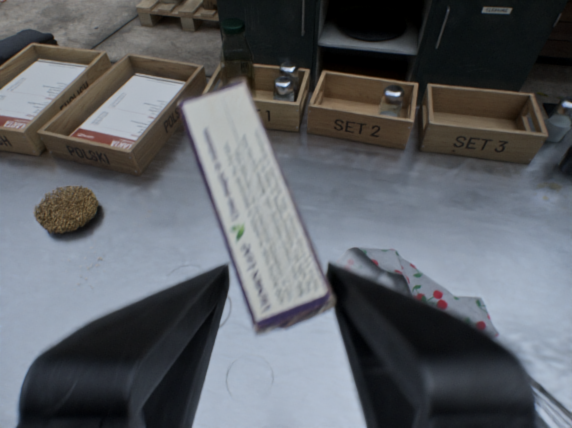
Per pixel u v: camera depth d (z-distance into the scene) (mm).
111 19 3120
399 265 516
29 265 546
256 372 447
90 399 67
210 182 128
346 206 611
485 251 553
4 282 529
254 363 454
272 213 126
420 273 515
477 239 566
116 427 66
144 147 652
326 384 438
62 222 567
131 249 561
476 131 640
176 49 2796
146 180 653
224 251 557
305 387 436
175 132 737
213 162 130
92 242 570
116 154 631
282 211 126
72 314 497
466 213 599
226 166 130
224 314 494
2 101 753
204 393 433
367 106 771
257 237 124
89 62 854
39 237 578
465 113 747
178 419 98
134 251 559
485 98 716
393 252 529
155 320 88
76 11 3220
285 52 1971
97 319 87
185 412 99
